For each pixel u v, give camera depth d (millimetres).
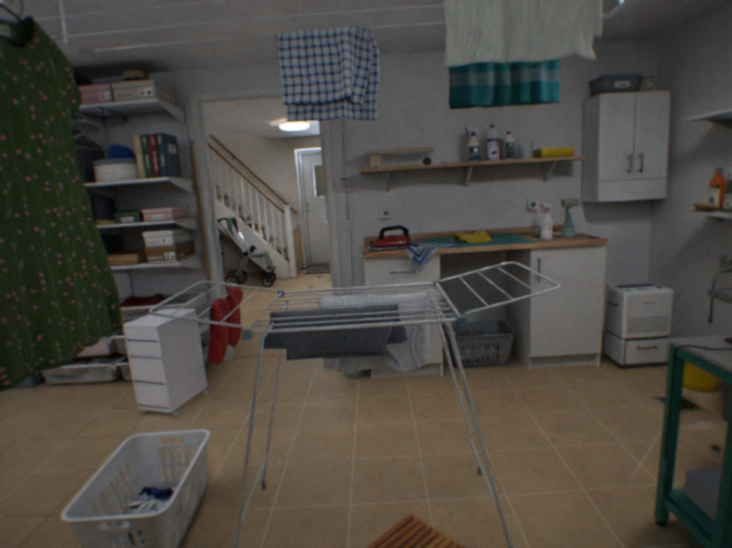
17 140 1142
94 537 1534
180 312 2924
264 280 7111
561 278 2976
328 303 1695
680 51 2978
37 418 2848
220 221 6288
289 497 1970
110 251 3381
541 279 2977
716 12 2628
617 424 2366
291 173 7733
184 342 2868
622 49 3219
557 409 2571
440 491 1947
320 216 8107
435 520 1776
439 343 3067
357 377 3178
